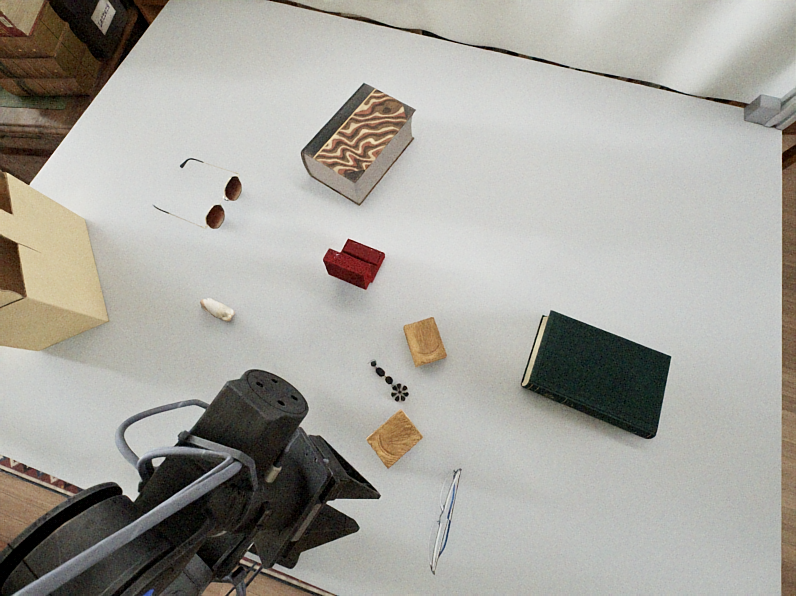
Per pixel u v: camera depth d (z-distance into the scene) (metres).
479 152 0.696
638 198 0.659
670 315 0.590
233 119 0.729
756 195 0.658
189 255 0.635
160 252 0.638
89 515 0.175
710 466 0.519
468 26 0.750
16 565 0.168
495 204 0.659
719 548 0.488
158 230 0.651
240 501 0.258
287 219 0.655
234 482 0.253
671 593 0.473
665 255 0.623
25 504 1.333
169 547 0.187
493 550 0.490
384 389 0.559
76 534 0.167
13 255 0.619
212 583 1.248
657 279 0.610
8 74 0.874
